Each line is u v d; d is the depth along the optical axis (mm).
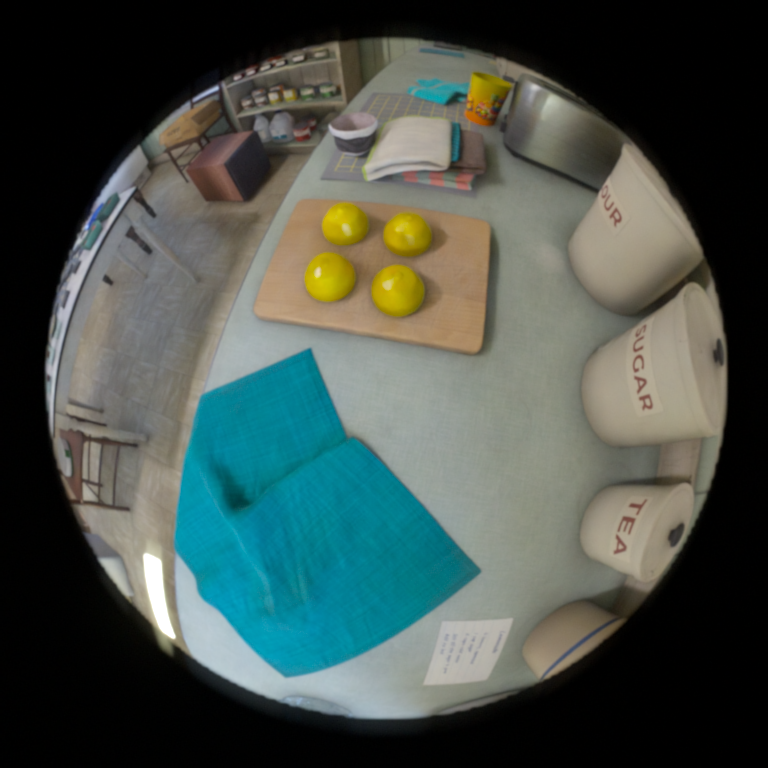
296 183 414
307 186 411
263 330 357
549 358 338
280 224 394
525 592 276
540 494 304
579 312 351
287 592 263
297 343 351
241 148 1227
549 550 287
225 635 265
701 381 141
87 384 1330
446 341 327
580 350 339
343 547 290
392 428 326
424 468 316
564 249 374
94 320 1437
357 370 342
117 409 1284
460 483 311
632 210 211
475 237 358
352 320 336
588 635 166
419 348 345
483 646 260
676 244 179
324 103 1185
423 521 302
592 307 352
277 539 291
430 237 342
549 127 316
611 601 255
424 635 269
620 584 262
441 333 329
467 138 393
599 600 260
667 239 187
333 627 273
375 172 389
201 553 294
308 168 422
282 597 260
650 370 201
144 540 1117
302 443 324
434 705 227
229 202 1560
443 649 262
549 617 255
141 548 1104
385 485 312
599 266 309
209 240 1494
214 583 273
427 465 317
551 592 273
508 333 346
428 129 365
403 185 403
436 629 271
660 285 251
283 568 277
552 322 348
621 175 203
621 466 304
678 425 176
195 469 313
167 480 1196
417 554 293
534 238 378
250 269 378
